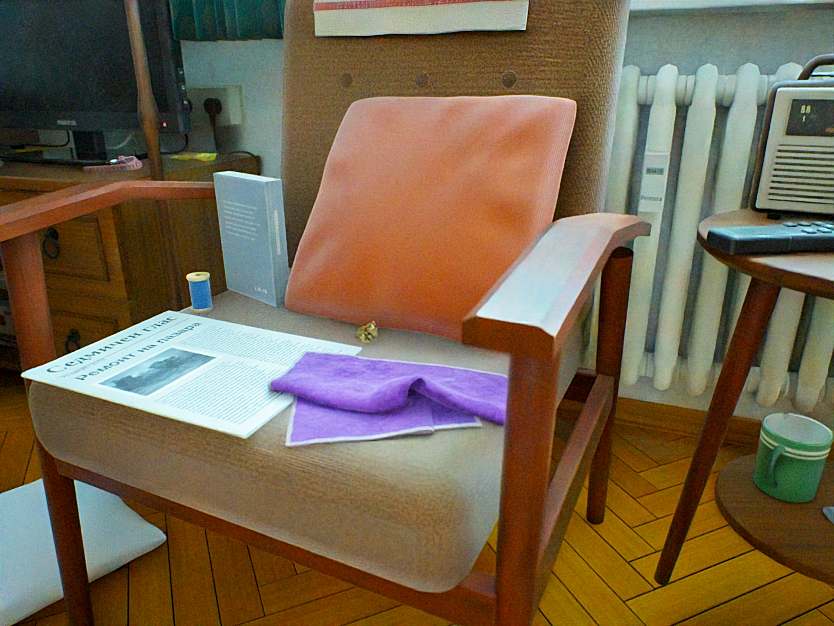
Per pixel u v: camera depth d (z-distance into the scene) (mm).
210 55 1461
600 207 847
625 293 835
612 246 543
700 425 1302
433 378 650
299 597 916
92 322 1212
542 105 764
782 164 734
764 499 802
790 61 1054
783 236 614
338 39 940
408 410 580
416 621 874
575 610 891
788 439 768
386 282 745
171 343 740
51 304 1239
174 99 1221
